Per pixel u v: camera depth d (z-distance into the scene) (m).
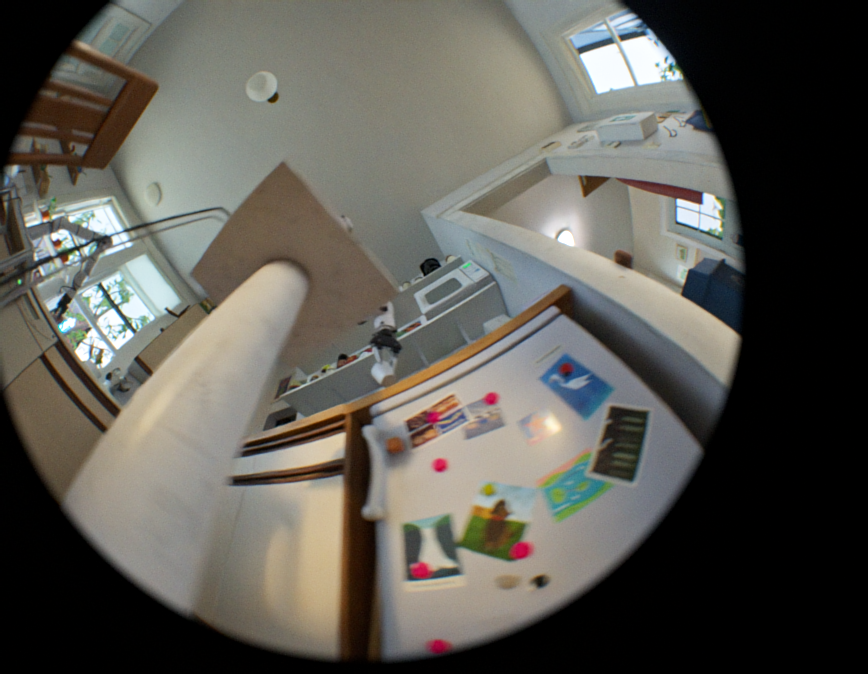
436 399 0.512
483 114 1.800
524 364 0.433
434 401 0.510
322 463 0.545
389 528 0.293
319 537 0.336
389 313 1.023
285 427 0.735
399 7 1.306
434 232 2.183
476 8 1.233
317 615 0.145
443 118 1.839
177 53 1.302
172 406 0.112
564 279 0.538
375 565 0.291
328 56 1.564
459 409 0.451
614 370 0.268
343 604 0.166
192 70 1.450
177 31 1.146
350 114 1.828
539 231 2.295
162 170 1.891
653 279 1.984
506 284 1.064
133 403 0.101
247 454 0.741
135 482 0.057
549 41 1.143
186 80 1.491
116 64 0.186
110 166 1.737
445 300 1.251
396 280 2.516
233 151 1.905
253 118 1.786
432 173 2.066
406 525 0.285
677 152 0.337
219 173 1.984
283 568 0.270
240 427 0.153
